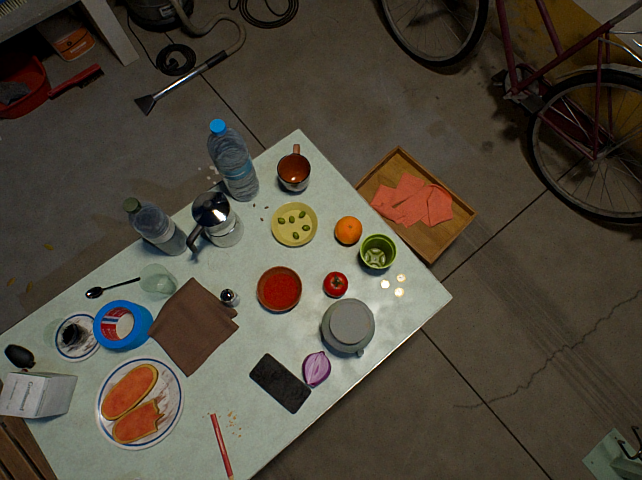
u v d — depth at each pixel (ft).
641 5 4.376
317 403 3.387
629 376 5.867
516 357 5.906
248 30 7.517
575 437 5.610
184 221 3.827
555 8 6.404
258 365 3.433
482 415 5.664
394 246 3.526
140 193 6.515
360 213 3.894
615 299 6.195
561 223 6.540
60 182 6.537
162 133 6.843
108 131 6.829
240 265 3.716
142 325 3.320
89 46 7.235
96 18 6.249
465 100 7.183
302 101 7.095
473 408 5.688
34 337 3.486
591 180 6.780
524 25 7.010
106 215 6.392
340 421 5.597
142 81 7.135
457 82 7.291
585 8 6.054
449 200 4.991
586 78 5.218
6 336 3.483
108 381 3.344
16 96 6.774
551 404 5.729
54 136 6.777
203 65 7.122
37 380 2.996
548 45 6.887
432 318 6.042
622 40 5.923
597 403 5.748
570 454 5.546
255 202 3.901
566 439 5.600
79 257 6.183
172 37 7.428
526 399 5.740
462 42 7.556
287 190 3.946
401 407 5.669
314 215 3.802
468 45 6.282
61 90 7.041
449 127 7.013
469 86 7.272
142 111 6.958
